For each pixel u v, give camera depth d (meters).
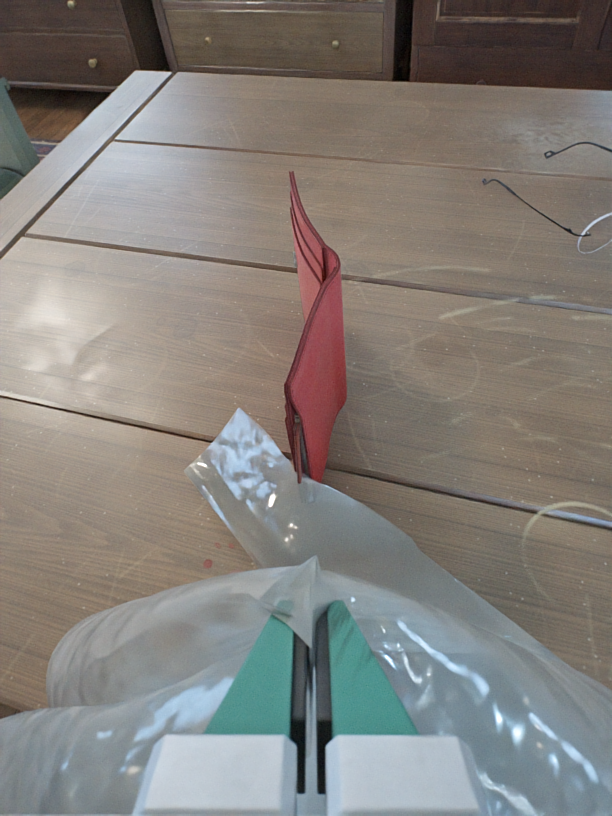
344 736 0.067
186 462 0.409
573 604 0.326
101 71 2.291
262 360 0.463
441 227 0.548
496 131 0.646
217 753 0.065
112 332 0.499
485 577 0.340
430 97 0.708
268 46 2.135
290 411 0.297
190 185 0.633
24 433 0.438
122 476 0.406
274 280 0.522
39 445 0.430
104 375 0.468
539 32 1.684
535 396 0.417
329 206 0.585
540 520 0.358
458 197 0.575
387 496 0.378
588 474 0.375
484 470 0.384
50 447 0.428
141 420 0.436
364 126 0.679
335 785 0.062
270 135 0.686
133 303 0.520
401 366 0.446
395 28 1.969
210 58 2.235
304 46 2.097
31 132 2.409
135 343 0.488
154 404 0.445
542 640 0.316
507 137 0.636
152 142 0.702
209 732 0.070
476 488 0.376
